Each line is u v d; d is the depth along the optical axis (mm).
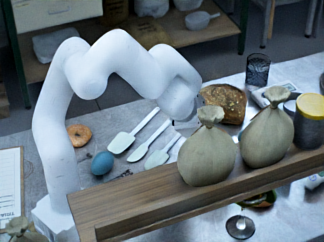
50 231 1237
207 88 1655
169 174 1119
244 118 1659
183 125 1296
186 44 3336
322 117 1108
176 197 1070
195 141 1038
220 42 3687
